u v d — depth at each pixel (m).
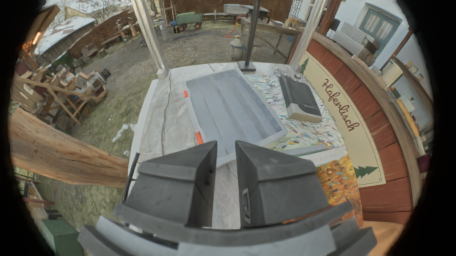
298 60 0.364
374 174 0.166
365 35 0.192
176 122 0.257
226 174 0.198
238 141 0.110
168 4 3.171
